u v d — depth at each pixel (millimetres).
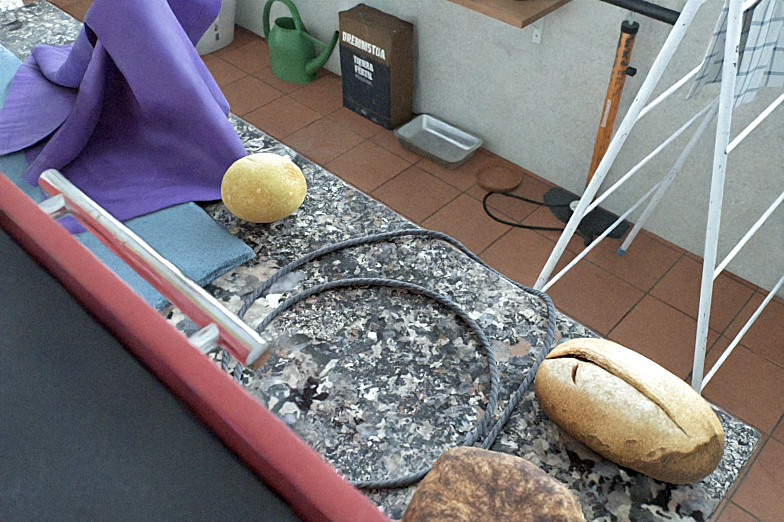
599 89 1875
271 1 2475
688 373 1636
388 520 140
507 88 2088
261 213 588
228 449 163
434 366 513
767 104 1595
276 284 571
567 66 1908
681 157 1644
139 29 609
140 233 599
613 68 1736
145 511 151
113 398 172
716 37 1019
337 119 2390
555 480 380
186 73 625
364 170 2185
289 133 2326
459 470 385
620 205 2018
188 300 269
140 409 170
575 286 1835
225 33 2711
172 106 634
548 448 465
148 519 150
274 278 569
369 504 142
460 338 532
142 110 654
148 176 649
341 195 654
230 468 159
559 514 363
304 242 607
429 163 2215
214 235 596
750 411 1563
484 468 384
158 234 598
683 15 882
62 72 729
